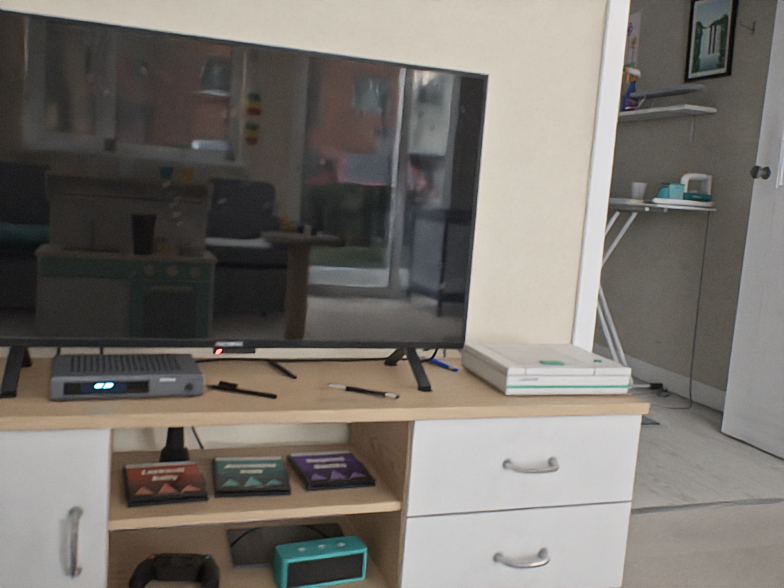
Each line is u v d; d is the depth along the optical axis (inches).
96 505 47.65
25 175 50.97
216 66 53.86
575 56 72.46
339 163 57.64
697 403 135.10
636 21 155.69
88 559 47.95
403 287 60.68
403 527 55.32
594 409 57.97
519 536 57.97
